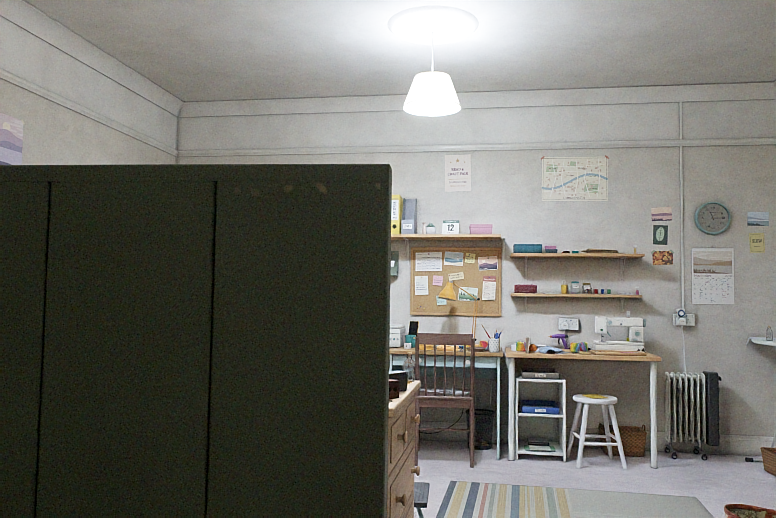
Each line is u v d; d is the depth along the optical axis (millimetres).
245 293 366
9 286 378
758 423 4846
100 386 370
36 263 378
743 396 4873
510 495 3735
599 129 5155
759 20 3840
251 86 5179
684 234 5008
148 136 5239
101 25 4048
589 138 5162
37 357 374
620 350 4684
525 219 5201
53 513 368
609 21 3883
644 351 4678
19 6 3740
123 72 4798
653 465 4413
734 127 5000
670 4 3651
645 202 5067
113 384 369
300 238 365
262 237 367
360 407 356
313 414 358
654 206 5055
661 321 4995
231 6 3756
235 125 5630
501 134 5272
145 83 5070
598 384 5038
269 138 5575
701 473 4294
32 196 380
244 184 370
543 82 4984
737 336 4905
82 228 376
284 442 359
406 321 5297
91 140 4507
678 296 4987
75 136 4336
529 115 5246
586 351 4763
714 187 4996
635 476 4196
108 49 4442
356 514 353
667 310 4993
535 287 5057
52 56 4110
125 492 365
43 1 3727
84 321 373
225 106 5606
